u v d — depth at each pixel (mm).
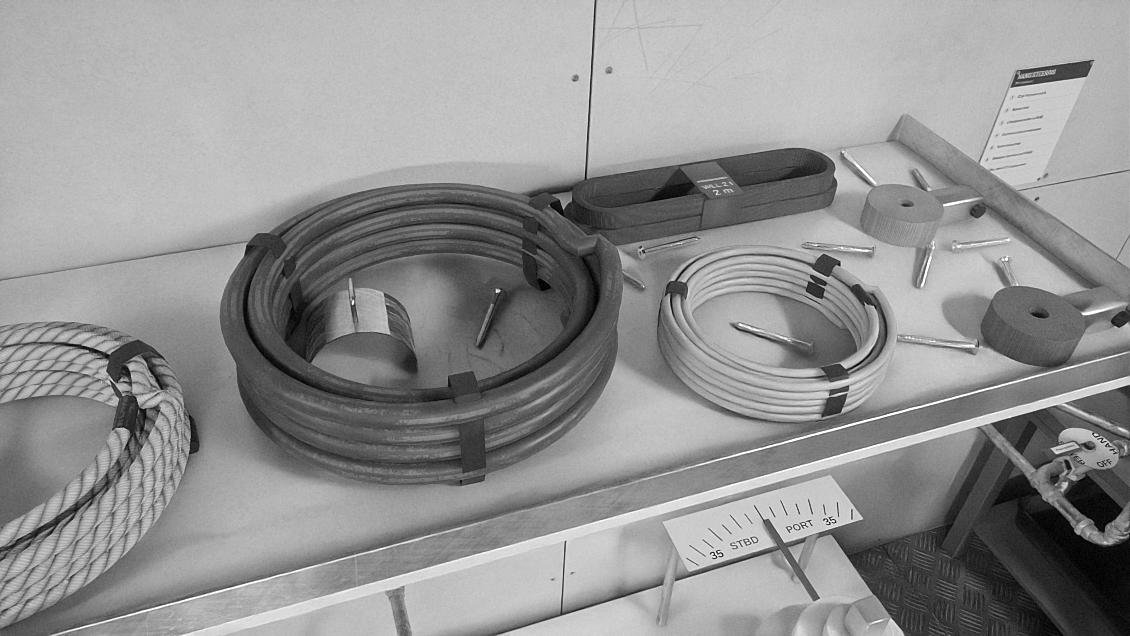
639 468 750
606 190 1047
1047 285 982
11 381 767
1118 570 1913
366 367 839
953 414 791
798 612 1536
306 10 865
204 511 699
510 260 935
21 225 905
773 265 927
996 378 855
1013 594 2020
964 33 1176
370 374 831
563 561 1679
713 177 1043
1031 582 1886
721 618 1766
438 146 1013
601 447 767
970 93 1252
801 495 1628
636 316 914
